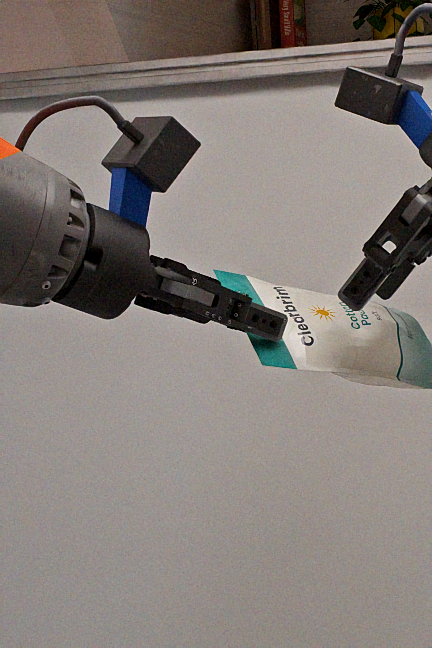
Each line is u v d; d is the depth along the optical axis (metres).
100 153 1.693
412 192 0.990
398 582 1.660
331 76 1.608
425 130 1.036
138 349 1.711
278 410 1.673
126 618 1.759
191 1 2.877
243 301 0.988
